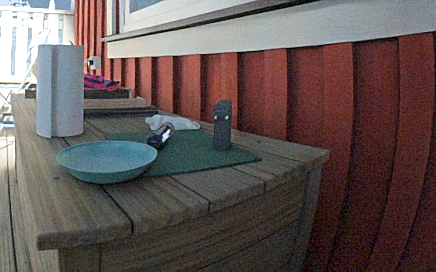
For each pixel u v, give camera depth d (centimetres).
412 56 30.4
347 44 43.8
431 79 26.3
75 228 22.7
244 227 30.2
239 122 72.0
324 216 40.5
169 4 121.8
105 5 190.8
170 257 26.3
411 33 31.0
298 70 56.8
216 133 44.8
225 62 78.9
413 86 29.5
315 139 49.5
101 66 185.7
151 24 134.4
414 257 18.4
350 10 43.5
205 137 52.9
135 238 25.5
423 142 25.3
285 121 56.4
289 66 58.5
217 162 38.1
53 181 33.8
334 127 44.0
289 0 53.6
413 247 19.7
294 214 33.8
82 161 41.0
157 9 131.7
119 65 156.1
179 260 26.6
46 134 56.2
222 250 28.7
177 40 104.3
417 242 19.5
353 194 37.2
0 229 81.7
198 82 90.3
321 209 41.7
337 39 46.1
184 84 101.2
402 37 32.6
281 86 59.0
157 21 129.1
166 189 31.1
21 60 245.5
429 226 18.7
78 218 24.6
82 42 236.7
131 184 33.2
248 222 30.5
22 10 250.1
